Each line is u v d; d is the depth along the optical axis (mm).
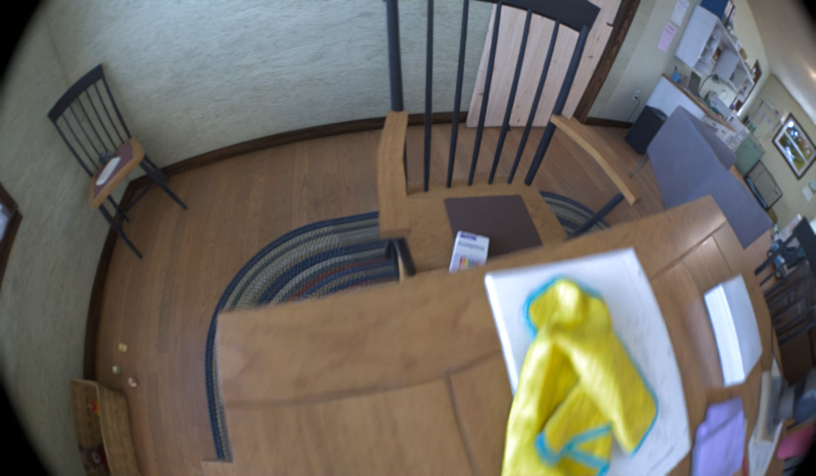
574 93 1533
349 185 1274
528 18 393
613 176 458
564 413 144
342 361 178
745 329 159
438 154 1460
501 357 190
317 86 1199
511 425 152
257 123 1246
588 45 1191
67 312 417
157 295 823
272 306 195
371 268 1036
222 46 810
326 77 1173
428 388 173
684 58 1195
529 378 163
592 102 1734
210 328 803
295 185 1249
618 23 1175
